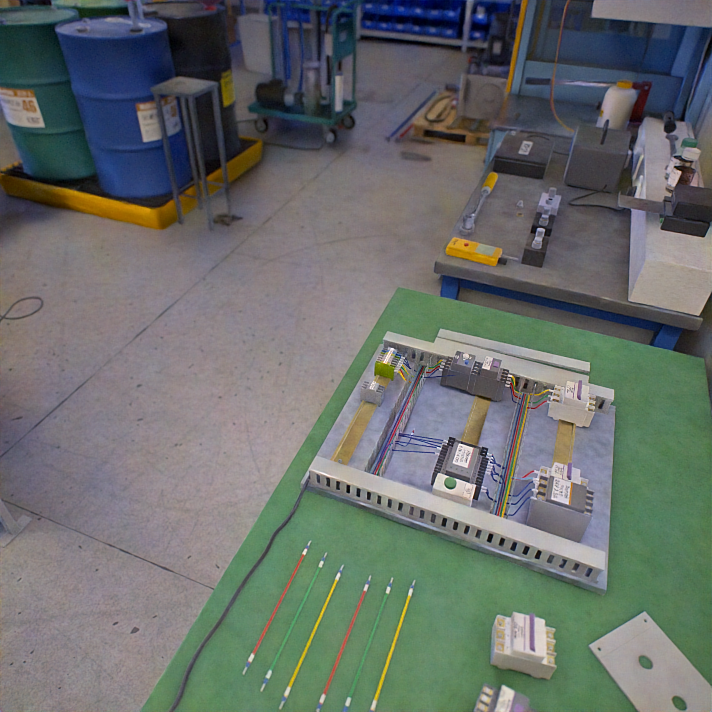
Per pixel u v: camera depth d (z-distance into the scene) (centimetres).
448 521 97.1
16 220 351.4
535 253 157.2
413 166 433.1
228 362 254.3
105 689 151.9
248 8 847.0
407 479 107.4
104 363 251.8
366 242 341.1
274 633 86.6
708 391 130.8
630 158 224.6
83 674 154.6
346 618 88.6
